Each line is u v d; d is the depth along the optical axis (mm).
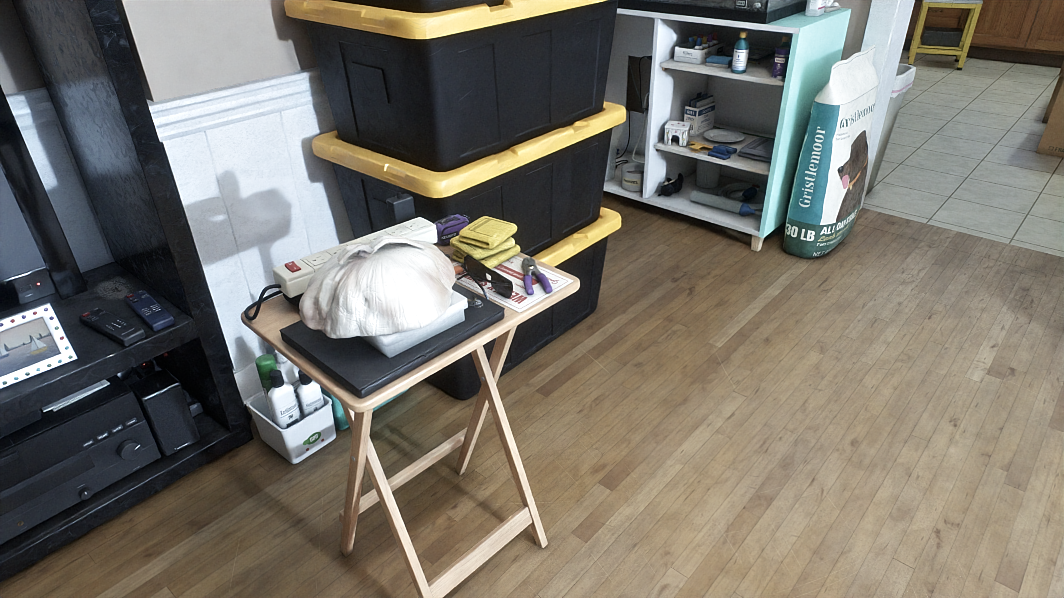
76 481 1566
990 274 2543
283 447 1755
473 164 1635
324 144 1784
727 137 2899
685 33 2759
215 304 1821
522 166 1780
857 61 2465
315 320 1001
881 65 2604
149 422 1674
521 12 1561
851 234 2844
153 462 1709
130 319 1614
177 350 1818
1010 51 5262
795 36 2283
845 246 2754
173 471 1703
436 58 1457
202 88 1624
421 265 1023
